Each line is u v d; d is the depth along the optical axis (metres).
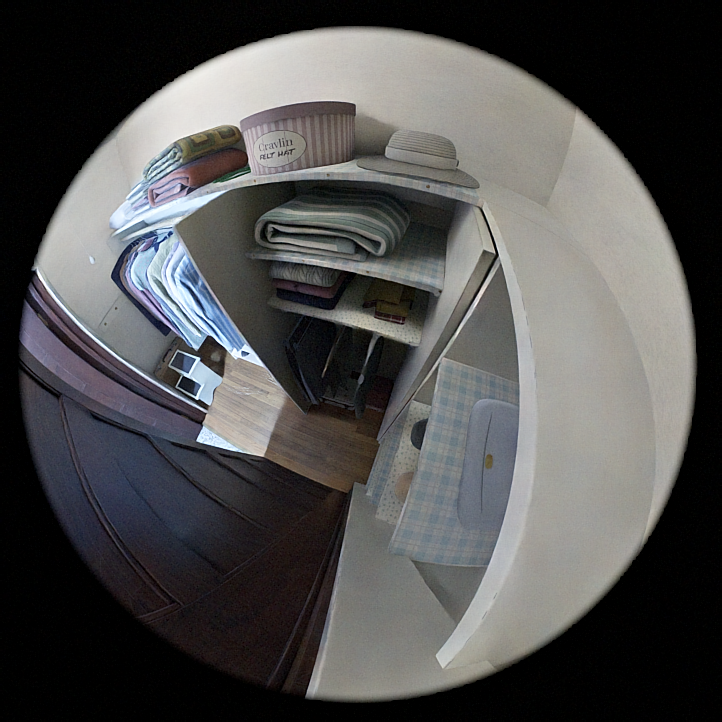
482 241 0.228
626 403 0.093
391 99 0.293
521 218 0.264
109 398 0.719
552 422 0.094
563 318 0.137
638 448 0.068
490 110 0.215
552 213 0.372
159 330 1.461
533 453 0.088
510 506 0.086
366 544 0.267
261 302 0.798
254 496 0.584
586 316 0.143
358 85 0.258
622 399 0.095
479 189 0.335
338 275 0.703
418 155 0.299
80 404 0.208
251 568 0.197
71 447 0.100
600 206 0.159
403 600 0.115
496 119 0.235
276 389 1.930
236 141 0.436
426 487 0.300
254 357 1.946
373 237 0.467
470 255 0.279
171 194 0.426
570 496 0.070
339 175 0.343
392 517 0.494
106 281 0.808
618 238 0.138
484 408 0.329
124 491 0.157
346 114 0.279
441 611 0.094
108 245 0.684
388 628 0.071
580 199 0.223
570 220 0.291
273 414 1.813
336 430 1.757
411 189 0.571
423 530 0.264
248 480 0.720
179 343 1.712
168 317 1.224
